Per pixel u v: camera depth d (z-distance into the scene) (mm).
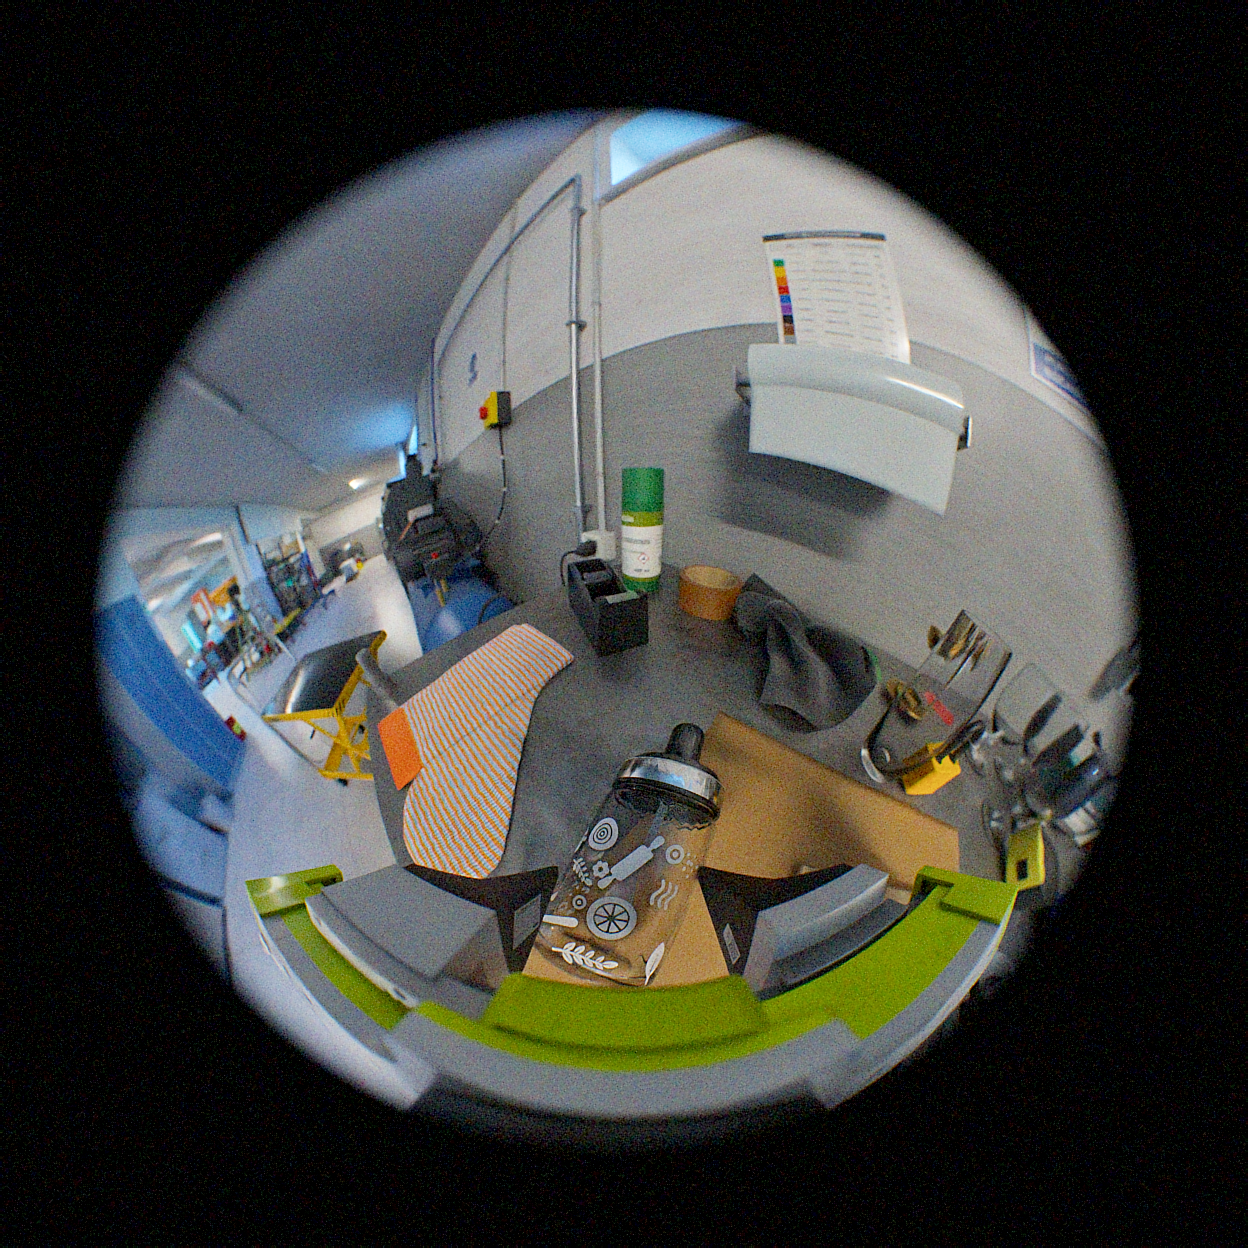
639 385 336
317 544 4011
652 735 192
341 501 4221
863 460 122
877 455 107
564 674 253
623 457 463
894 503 166
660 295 164
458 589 880
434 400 1101
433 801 124
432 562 756
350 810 521
